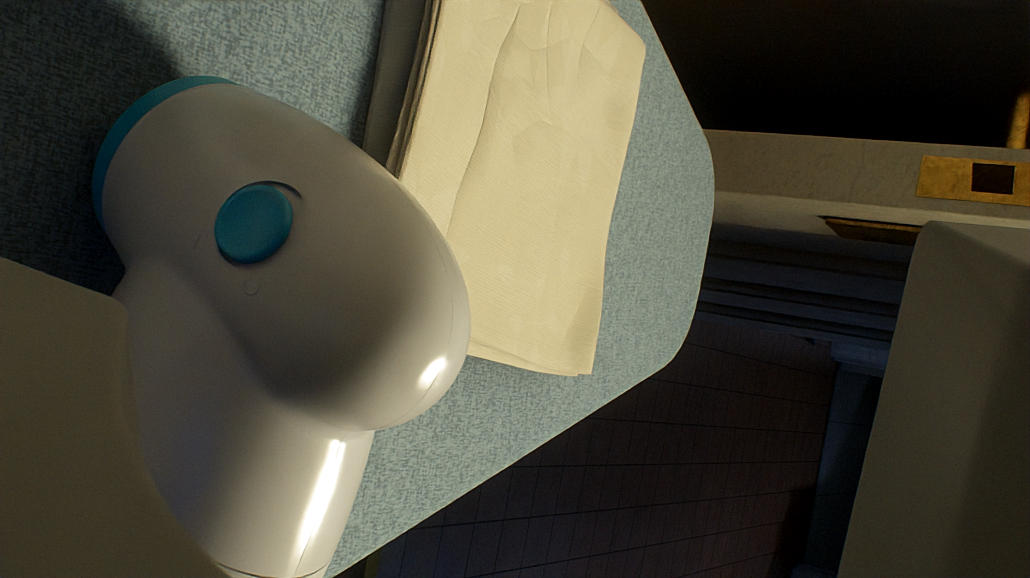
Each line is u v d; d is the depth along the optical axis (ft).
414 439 1.170
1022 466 0.254
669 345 1.726
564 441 7.698
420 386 0.652
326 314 0.626
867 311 3.533
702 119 3.721
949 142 3.378
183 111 0.724
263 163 0.672
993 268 0.270
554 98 1.239
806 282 3.416
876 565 0.344
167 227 0.679
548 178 1.253
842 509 15.094
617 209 1.503
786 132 3.671
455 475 1.249
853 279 2.904
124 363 0.173
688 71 3.149
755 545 11.890
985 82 2.713
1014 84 2.684
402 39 1.034
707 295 4.000
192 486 0.649
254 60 0.901
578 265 1.344
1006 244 0.280
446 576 6.631
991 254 0.272
